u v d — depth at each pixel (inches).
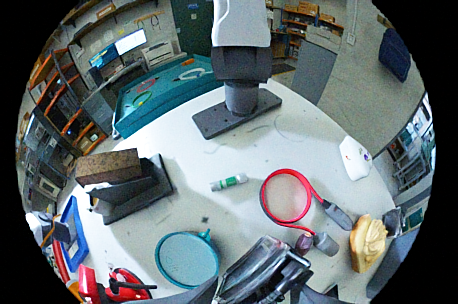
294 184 6.46
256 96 7.81
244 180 6.49
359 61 15.34
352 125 31.99
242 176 6.48
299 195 6.07
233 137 8.57
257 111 8.98
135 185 5.32
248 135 8.58
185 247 4.26
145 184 5.76
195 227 5.60
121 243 4.61
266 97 9.98
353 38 10.83
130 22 28.89
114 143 52.72
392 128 13.23
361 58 13.80
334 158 7.02
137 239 4.97
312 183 6.33
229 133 8.78
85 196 6.18
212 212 6.03
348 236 3.82
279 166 7.17
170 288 3.34
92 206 4.06
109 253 3.88
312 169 6.82
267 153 7.72
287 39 80.47
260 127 8.93
